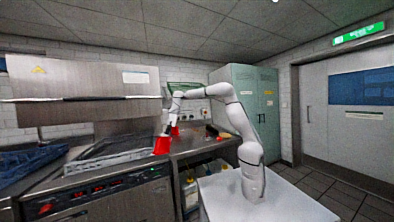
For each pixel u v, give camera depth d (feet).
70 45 3.418
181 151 2.820
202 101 5.473
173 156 2.556
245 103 4.242
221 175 2.029
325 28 3.296
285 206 1.407
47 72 1.744
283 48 4.546
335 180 4.140
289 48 4.572
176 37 3.420
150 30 3.032
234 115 1.603
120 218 2.176
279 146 5.283
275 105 5.091
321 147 4.484
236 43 3.960
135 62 4.187
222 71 4.443
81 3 2.136
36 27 2.726
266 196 1.560
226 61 5.821
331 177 4.297
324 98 4.273
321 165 4.533
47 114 1.752
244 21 2.840
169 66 4.742
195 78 5.285
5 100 1.443
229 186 1.767
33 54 3.347
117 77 2.140
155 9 2.351
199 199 1.860
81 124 3.560
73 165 2.060
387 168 3.213
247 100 4.286
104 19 2.565
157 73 2.456
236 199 1.534
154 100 2.439
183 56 4.913
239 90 4.093
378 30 2.749
